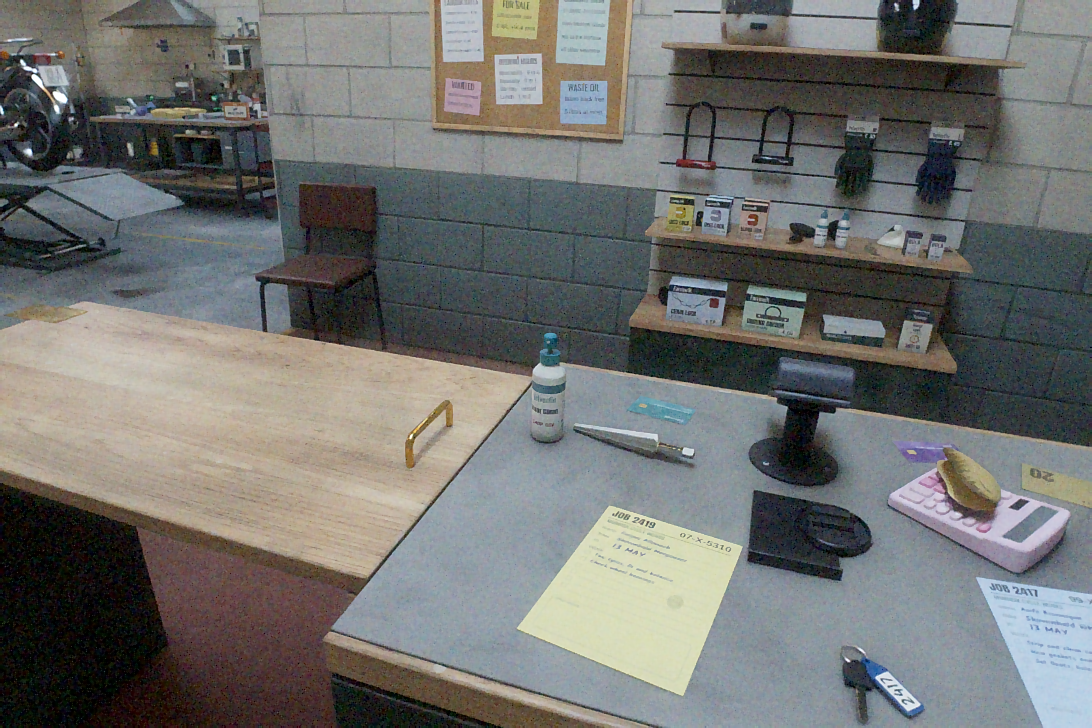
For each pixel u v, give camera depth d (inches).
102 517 57.13
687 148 109.01
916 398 98.46
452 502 29.65
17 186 169.37
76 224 234.63
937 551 27.45
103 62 361.65
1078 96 90.43
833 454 34.49
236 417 35.87
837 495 31.07
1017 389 107.35
